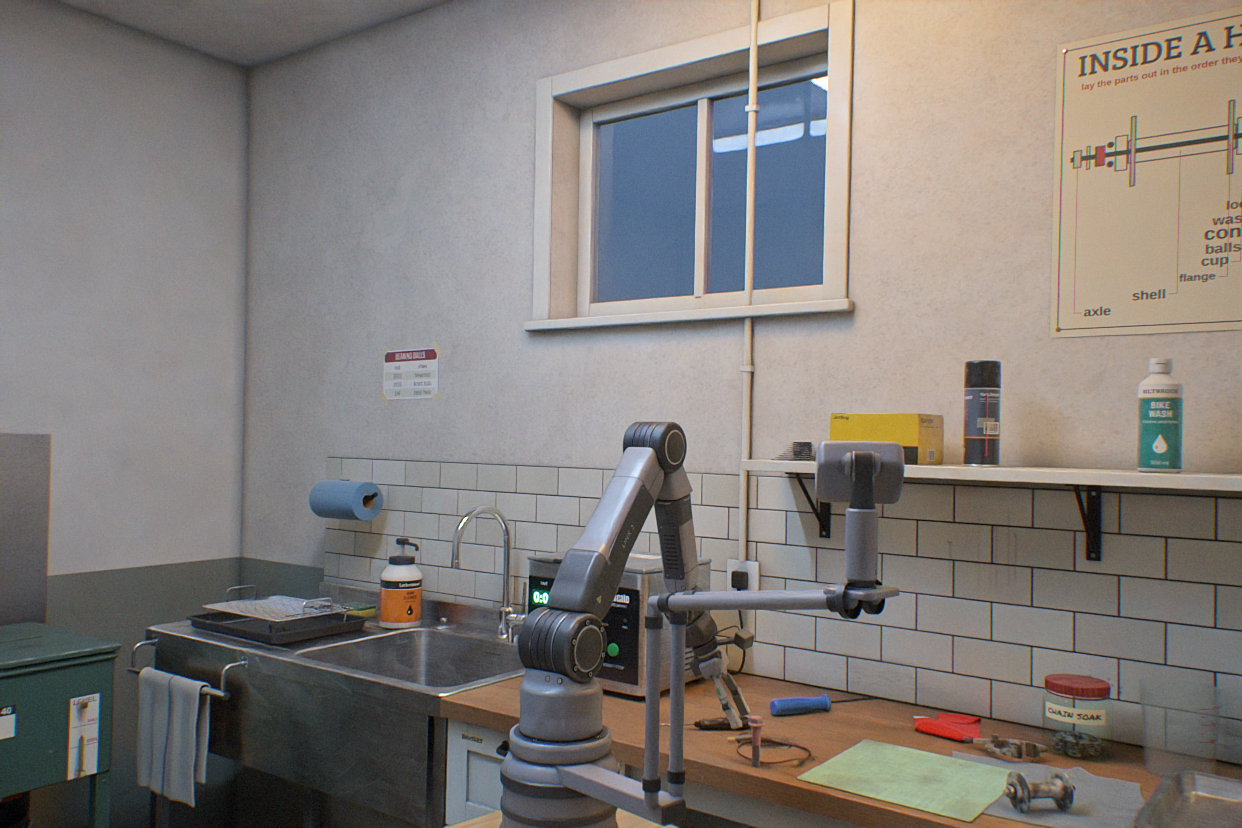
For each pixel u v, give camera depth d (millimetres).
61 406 3075
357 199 3212
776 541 2303
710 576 2405
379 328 3141
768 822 1686
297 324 3385
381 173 3145
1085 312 1934
